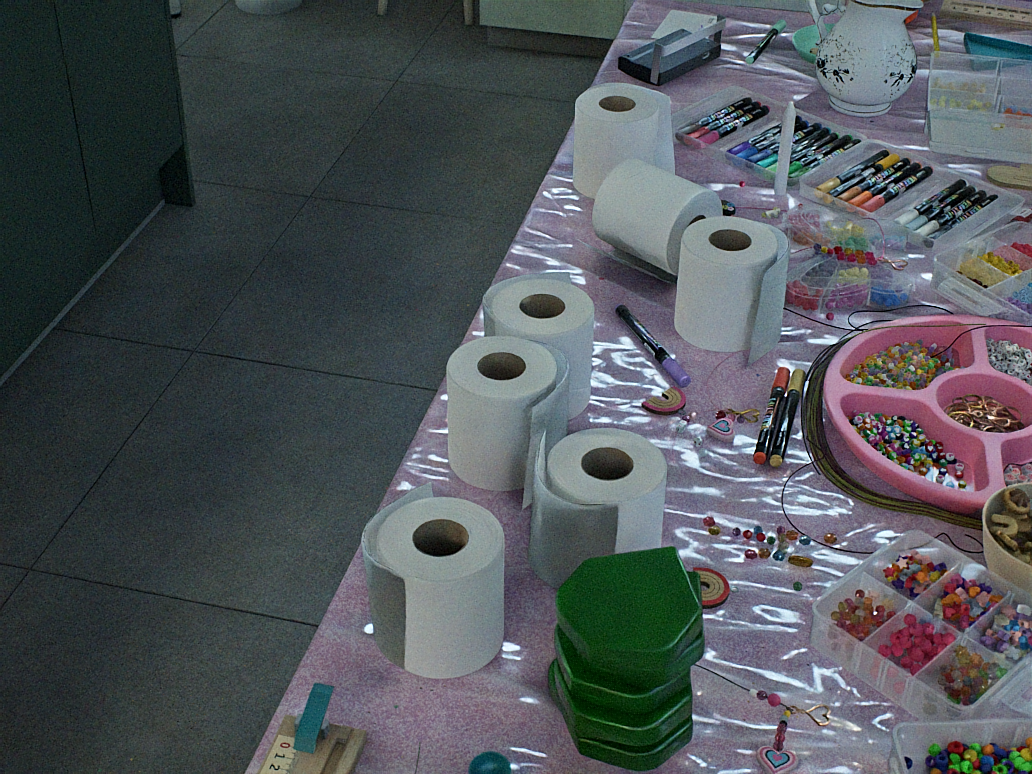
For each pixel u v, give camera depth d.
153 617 2.223
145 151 2.953
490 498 1.295
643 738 1.014
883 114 1.900
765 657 1.148
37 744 2.029
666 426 1.379
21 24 2.455
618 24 3.703
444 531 1.129
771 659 1.146
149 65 2.914
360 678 1.127
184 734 2.045
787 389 1.412
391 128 3.511
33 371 2.721
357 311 2.887
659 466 1.175
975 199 1.700
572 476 1.164
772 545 1.250
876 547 1.249
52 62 2.566
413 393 2.675
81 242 2.761
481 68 3.782
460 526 1.118
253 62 3.801
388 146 3.438
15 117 2.481
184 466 2.506
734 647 1.156
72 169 2.688
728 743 1.080
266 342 2.800
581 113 1.675
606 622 1.001
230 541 2.358
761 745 1.079
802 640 1.162
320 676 1.129
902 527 1.269
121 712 2.075
